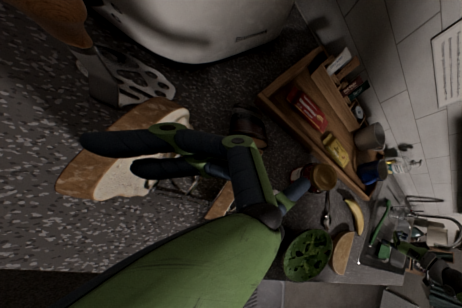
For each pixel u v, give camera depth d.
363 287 1.956
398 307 1.972
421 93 0.382
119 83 0.147
